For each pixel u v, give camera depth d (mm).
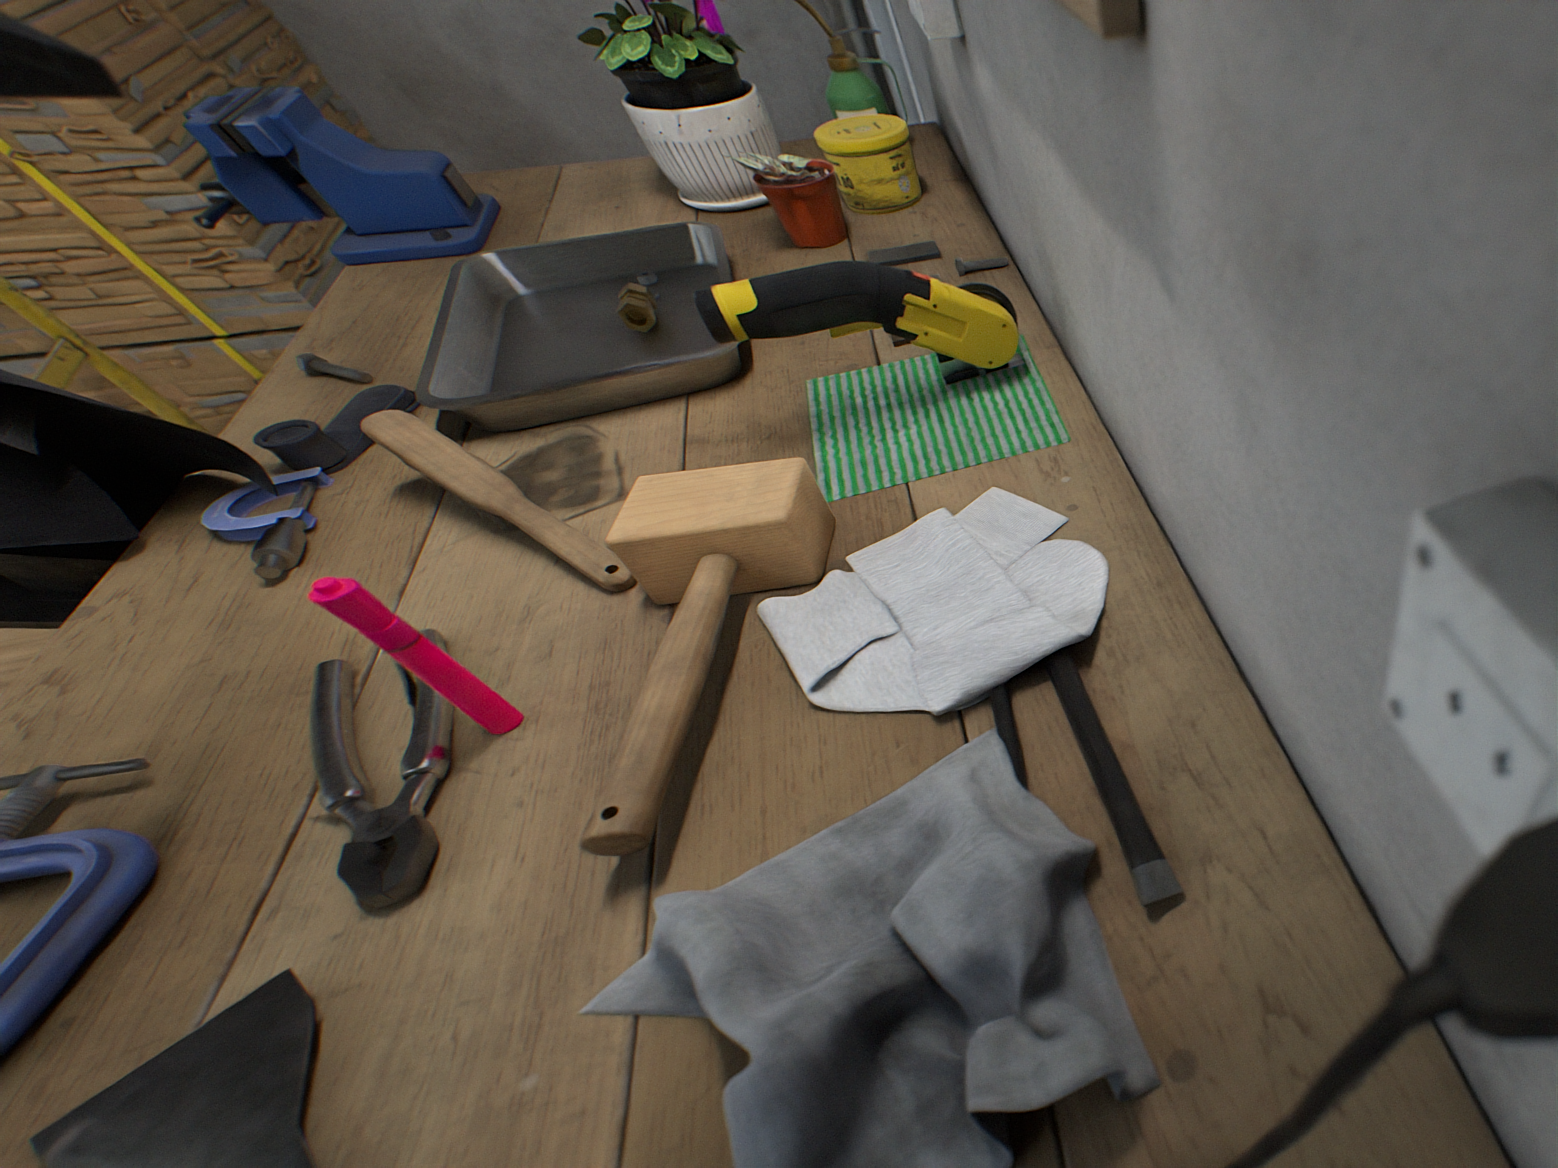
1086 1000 392
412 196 989
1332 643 359
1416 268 212
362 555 636
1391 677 223
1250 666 510
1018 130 685
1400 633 209
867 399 767
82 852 454
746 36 2226
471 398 708
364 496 686
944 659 517
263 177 949
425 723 504
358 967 422
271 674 557
